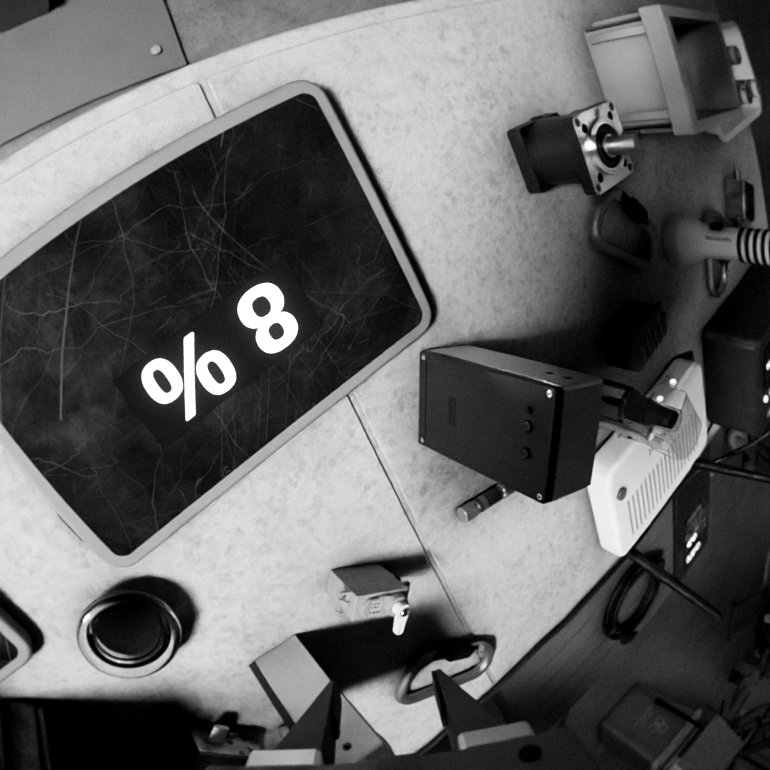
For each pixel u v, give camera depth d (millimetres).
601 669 1199
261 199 269
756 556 3667
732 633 3874
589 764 107
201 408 276
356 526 363
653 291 499
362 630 389
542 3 351
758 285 590
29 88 703
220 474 290
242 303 276
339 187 290
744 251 421
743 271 632
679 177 496
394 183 322
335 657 381
